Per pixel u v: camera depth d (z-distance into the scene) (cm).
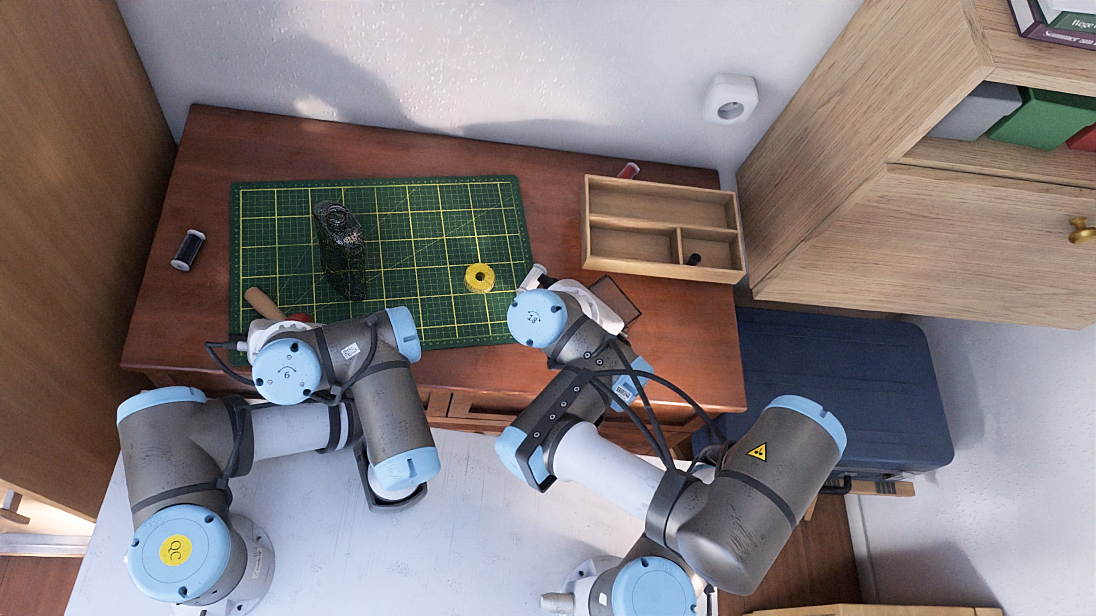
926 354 155.3
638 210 113.8
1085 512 129.6
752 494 58.0
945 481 163.2
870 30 93.0
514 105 114.2
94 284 97.5
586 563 93.0
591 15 97.8
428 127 119.4
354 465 95.0
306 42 102.8
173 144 122.6
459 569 91.9
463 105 114.4
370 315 71.6
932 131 88.7
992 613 143.6
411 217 112.2
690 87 110.1
